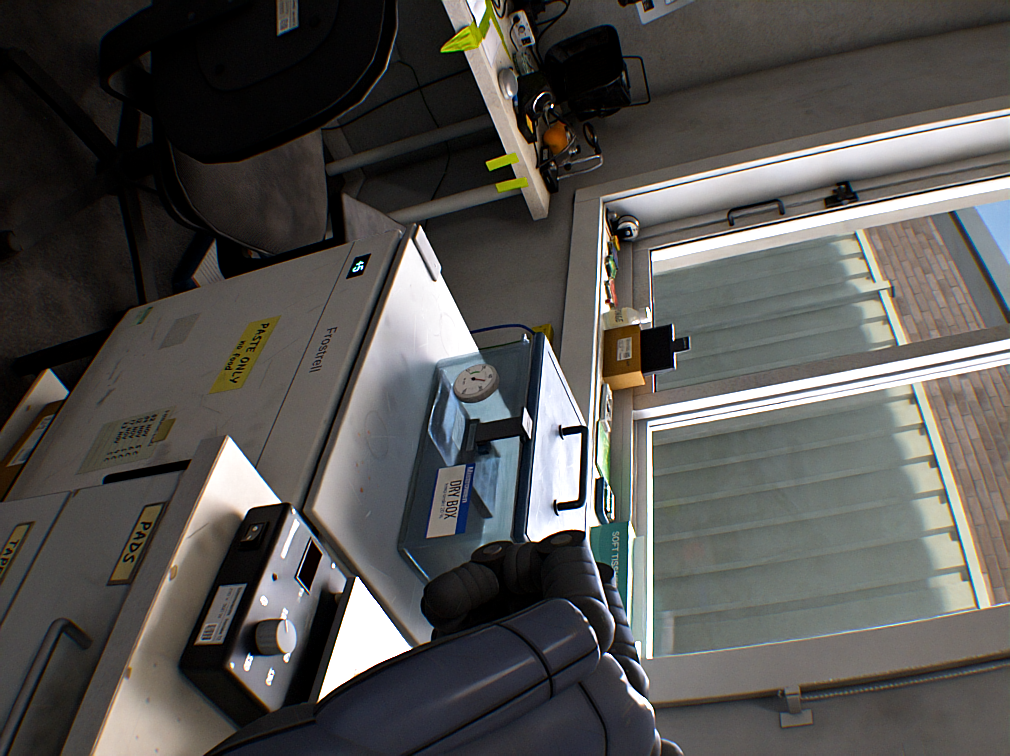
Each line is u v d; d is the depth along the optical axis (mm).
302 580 609
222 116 1060
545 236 1976
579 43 2134
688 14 2179
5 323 1318
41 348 1389
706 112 2172
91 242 1552
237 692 522
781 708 955
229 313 1075
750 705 973
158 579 536
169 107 1101
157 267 1733
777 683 963
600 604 186
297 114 1014
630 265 1925
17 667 554
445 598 219
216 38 1055
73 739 452
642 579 1216
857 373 1452
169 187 1219
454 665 166
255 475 658
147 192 1737
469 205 2020
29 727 503
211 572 583
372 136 2554
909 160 1800
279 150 1439
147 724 488
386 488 863
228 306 1092
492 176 2326
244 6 1025
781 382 1492
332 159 2601
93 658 534
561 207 2053
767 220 1877
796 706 927
